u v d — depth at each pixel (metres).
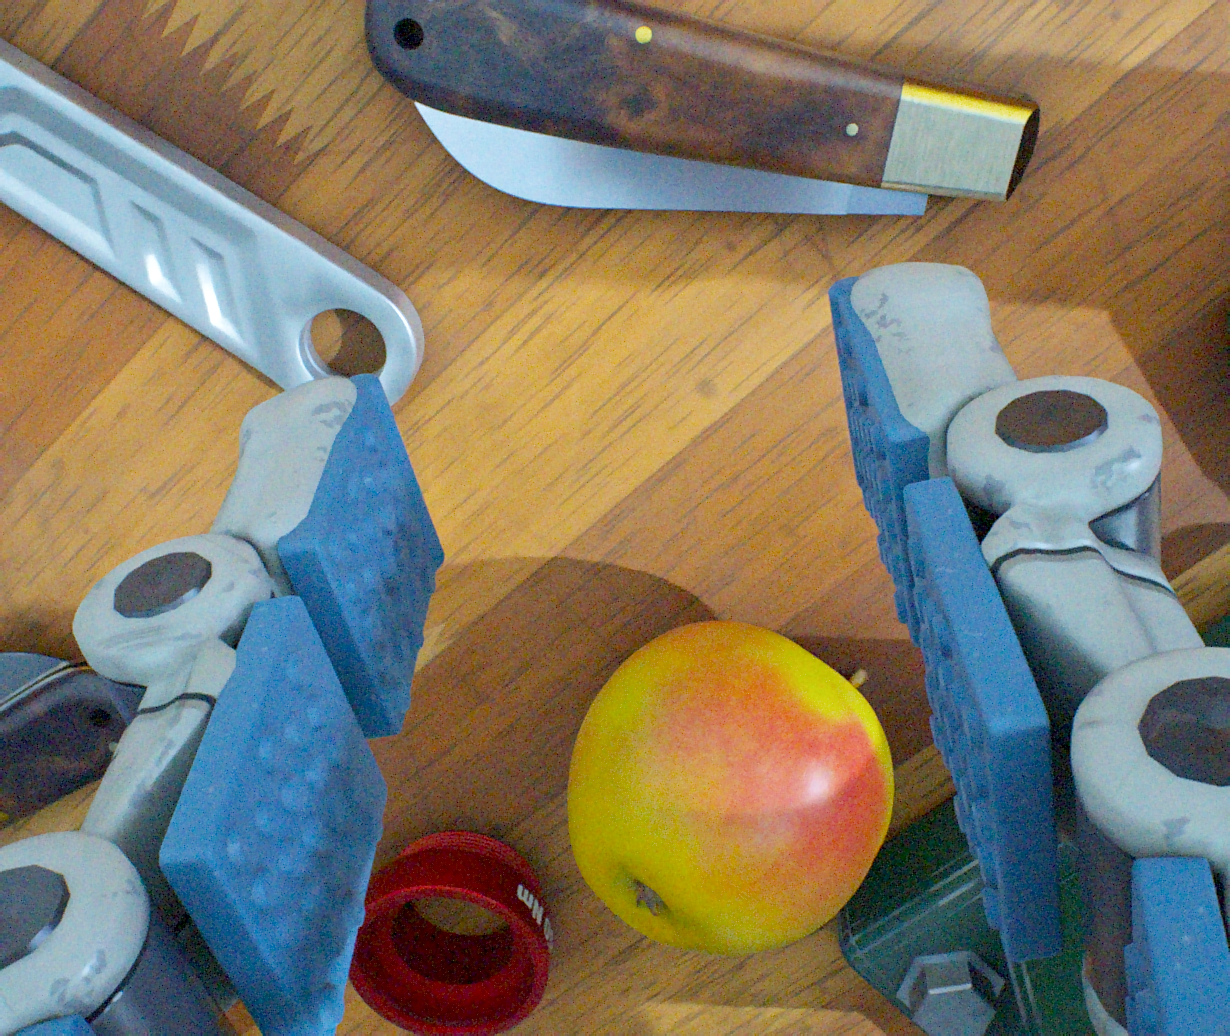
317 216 0.250
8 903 0.083
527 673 0.291
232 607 0.105
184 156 0.243
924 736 0.291
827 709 0.245
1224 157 0.235
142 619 0.105
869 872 0.295
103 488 0.278
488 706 0.295
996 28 0.228
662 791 0.236
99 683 0.284
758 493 0.268
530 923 0.292
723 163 0.229
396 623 0.126
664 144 0.227
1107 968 0.081
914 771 0.295
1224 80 0.229
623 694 0.250
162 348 0.263
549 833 0.309
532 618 0.284
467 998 0.312
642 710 0.244
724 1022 0.331
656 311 0.253
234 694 0.096
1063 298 0.247
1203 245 0.242
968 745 0.088
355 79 0.239
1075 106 0.233
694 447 0.265
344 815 0.105
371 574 0.120
